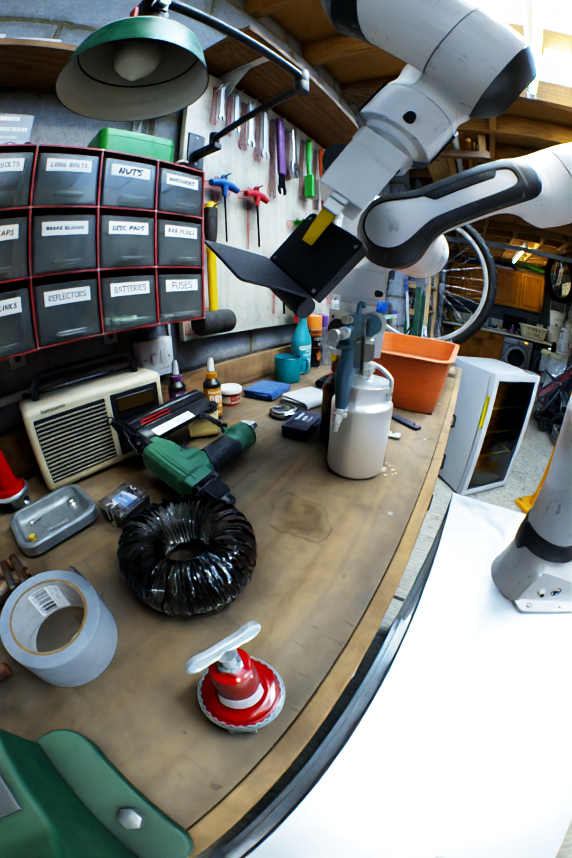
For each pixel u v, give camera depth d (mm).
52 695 129
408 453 537
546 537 334
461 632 343
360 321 362
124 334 570
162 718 142
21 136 198
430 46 78
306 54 639
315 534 354
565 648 246
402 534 348
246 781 101
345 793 146
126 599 247
